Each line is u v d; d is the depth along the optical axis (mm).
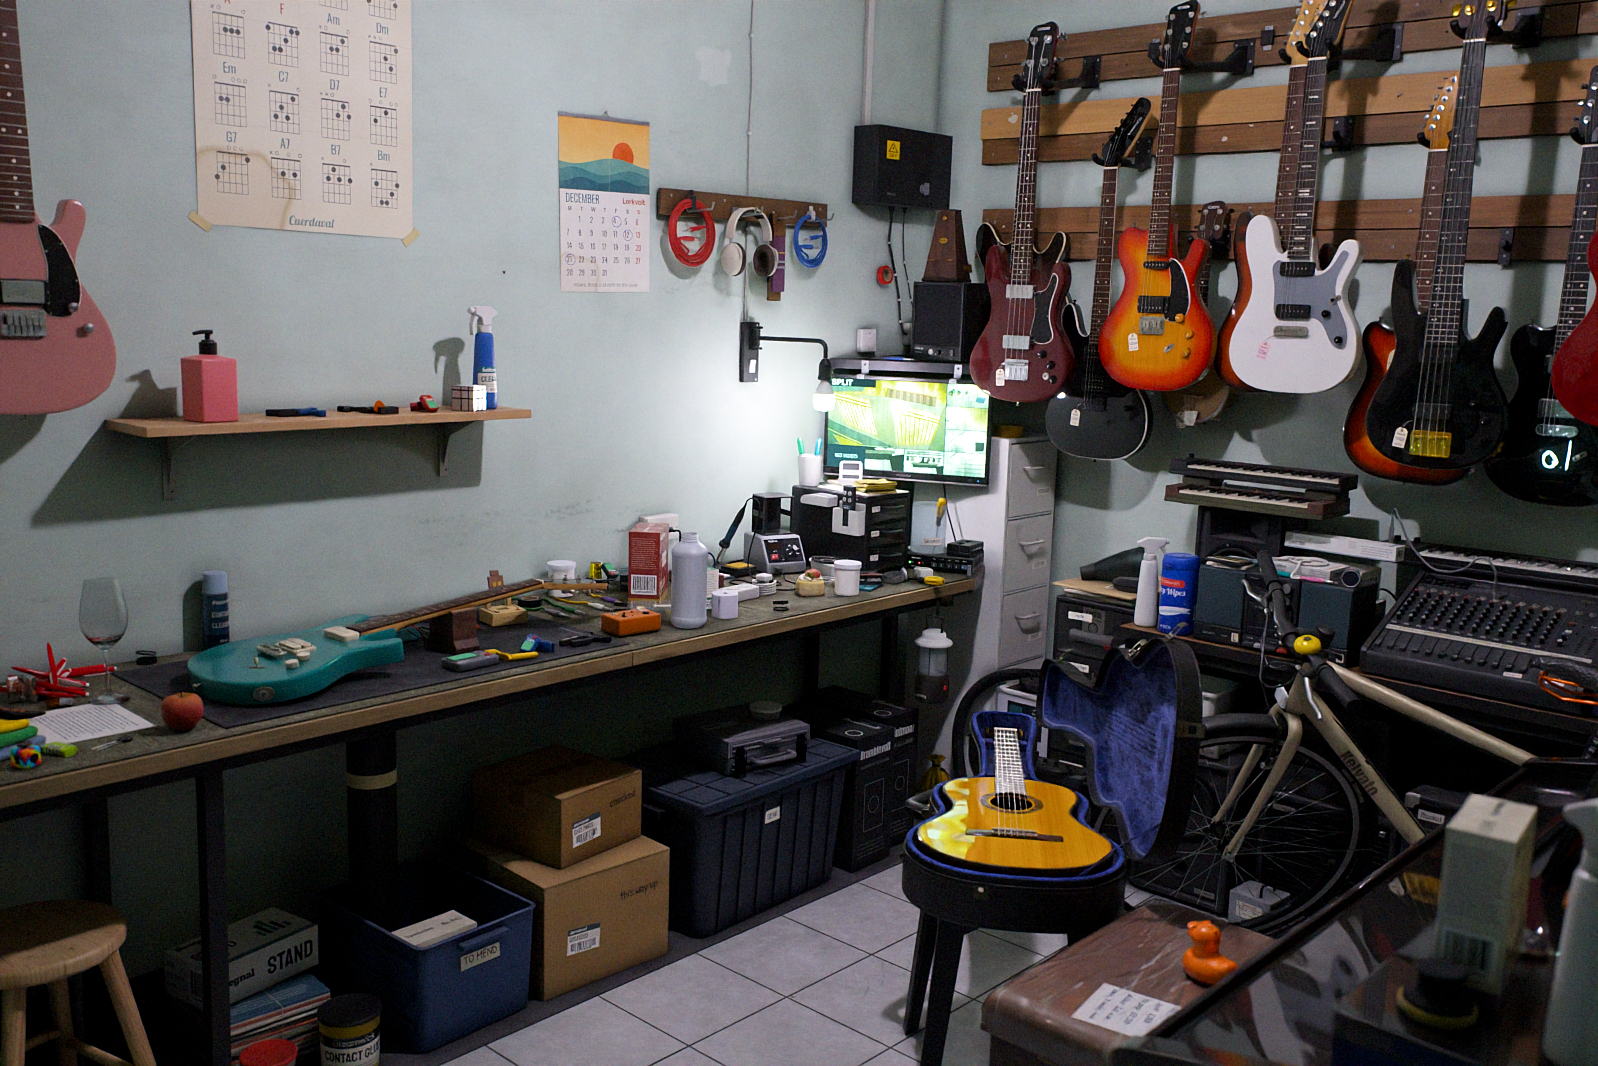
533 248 3549
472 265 3426
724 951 3479
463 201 3385
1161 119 3777
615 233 3731
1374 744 3551
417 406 3221
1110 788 2984
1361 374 3807
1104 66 4206
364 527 3307
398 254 3278
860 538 4015
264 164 3018
